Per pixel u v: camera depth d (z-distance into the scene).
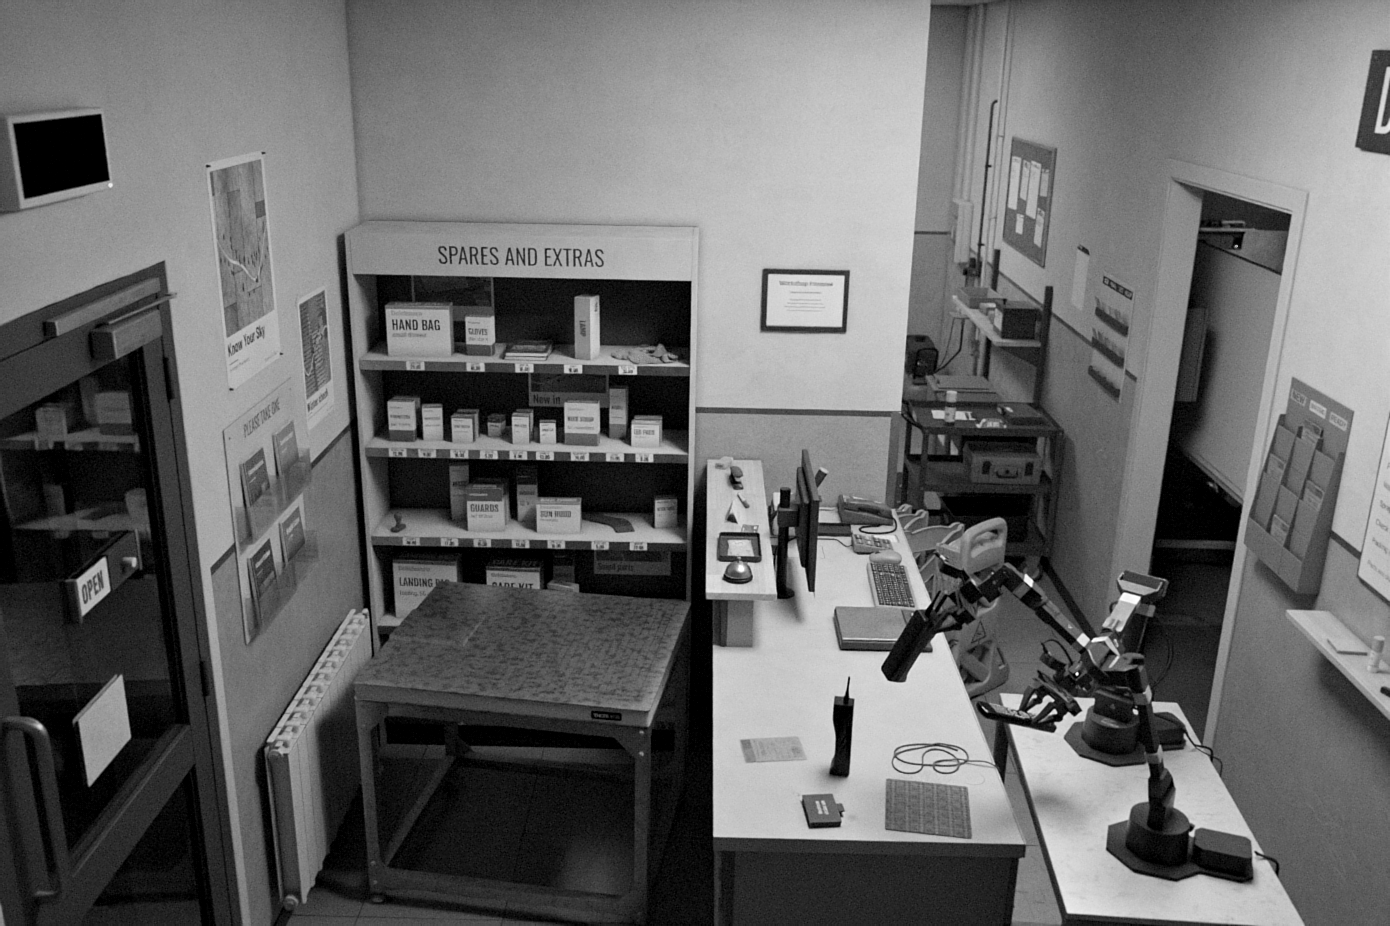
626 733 3.604
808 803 2.892
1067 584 6.183
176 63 2.932
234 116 3.296
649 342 4.607
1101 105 5.808
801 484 3.910
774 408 4.703
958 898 2.834
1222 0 4.454
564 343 4.613
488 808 4.454
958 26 8.921
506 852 4.214
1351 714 3.471
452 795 4.526
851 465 4.771
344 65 4.273
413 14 4.275
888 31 4.271
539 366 4.333
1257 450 4.068
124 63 2.672
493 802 4.490
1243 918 2.526
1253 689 4.087
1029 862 4.214
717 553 3.866
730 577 3.650
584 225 4.459
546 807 4.466
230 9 3.253
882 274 4.536
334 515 4.270
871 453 4.754
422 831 4.317
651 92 4.345
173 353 2.954
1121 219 5.493
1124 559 5.398
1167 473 8.154
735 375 4.664
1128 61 5.445
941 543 5.056
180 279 2.980
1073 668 2.893
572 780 4.633
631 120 4.376
